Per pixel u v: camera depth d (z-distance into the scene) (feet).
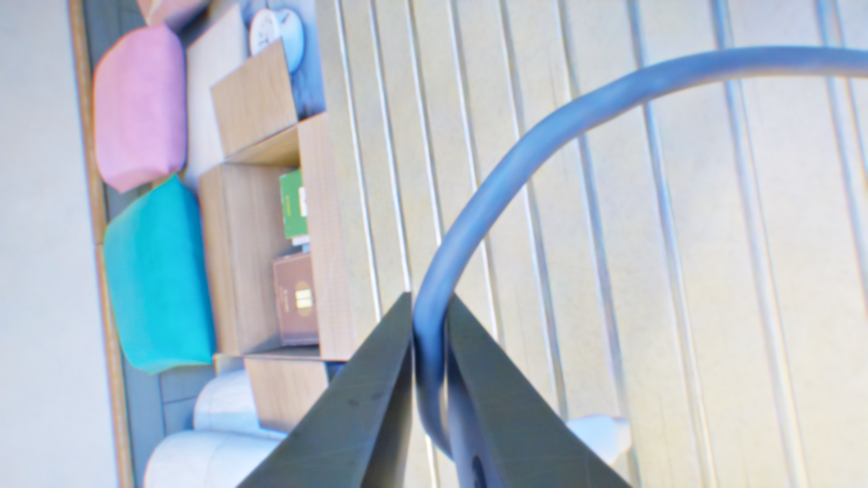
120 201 4.725
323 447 0.221
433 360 0.321
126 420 4.510
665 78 0.306
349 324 2.711
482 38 1.579
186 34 4.985
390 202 1.888
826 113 1.039
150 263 3.671
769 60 0.339
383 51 1.869
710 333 1.200
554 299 1.463
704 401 1.217
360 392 0.251
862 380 1.024
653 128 1.301
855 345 1.028
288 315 3.517
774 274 1.111
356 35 1.961
